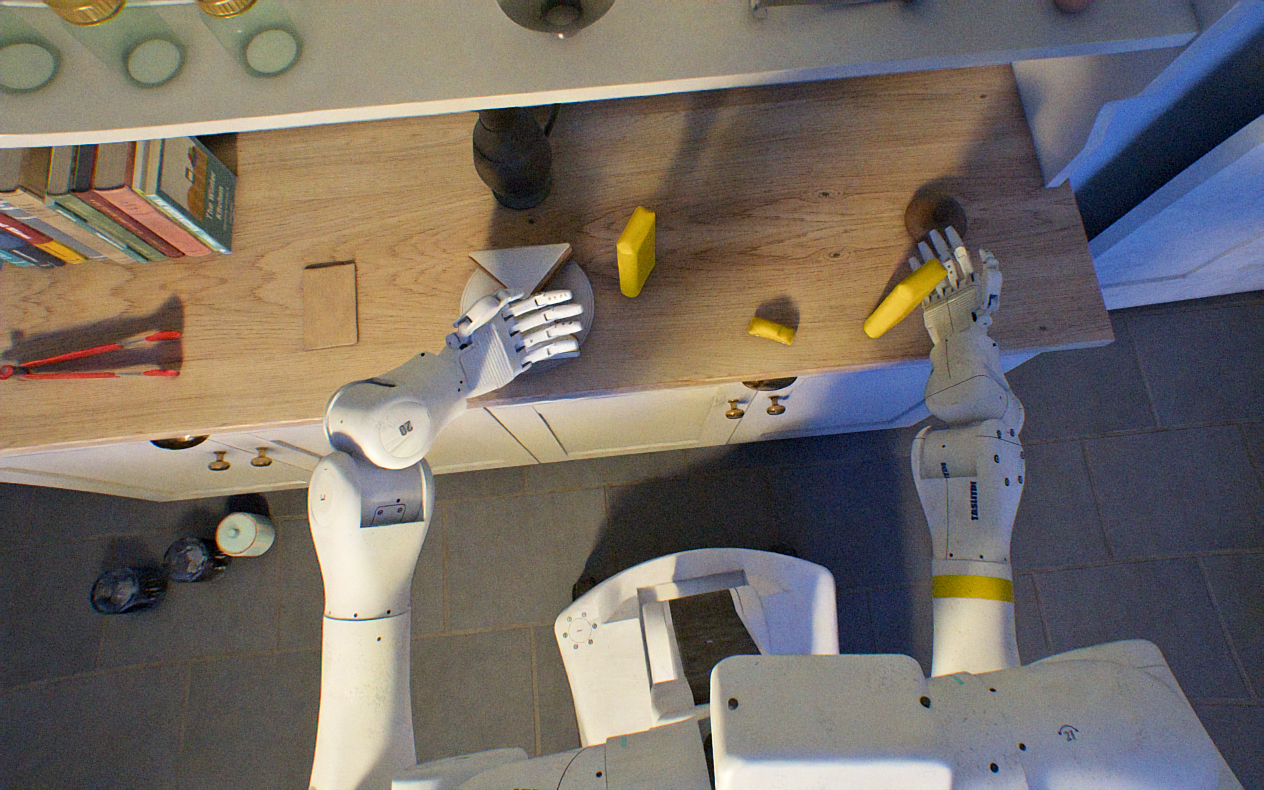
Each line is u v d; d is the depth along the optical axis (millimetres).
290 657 1792
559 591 1831
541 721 1750
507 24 836
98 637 1809
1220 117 1479
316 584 1839
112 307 1100
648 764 476
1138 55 920
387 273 1113
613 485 1902
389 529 731
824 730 409
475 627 1809
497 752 543
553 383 1064
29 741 1754
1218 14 807
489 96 810
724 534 1866
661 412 1439
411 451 738
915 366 1243
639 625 1453
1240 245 1667
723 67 818
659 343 1080
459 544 1864
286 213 1141
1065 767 461
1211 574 1834
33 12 841
